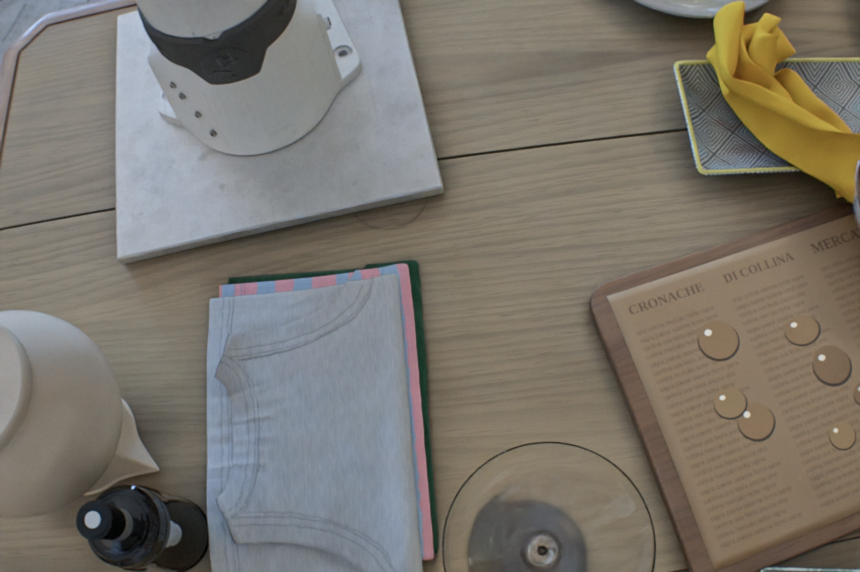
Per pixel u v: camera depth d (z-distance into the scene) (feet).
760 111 1.918
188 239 2.059
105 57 2.395
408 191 2.044
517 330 1.926
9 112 2.370
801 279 1.859
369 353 1.897
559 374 1.875
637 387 1.808
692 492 1.705
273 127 2.068
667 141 2.077
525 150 2.108
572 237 2.001
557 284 1.959
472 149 2.125
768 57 1.927
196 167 2.141
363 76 2.195
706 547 1.657
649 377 1.812
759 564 1.630
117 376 1.987
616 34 2.224
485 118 2.157
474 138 2.137
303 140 2.135
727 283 1.876
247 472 1.821
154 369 1.984
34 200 2.220
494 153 2.114
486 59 2.232
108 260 2.116
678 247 1.962
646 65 2.174
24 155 2.287
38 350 1.500
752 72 1.948
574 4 2.279
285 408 1.868
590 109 2.136
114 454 1.689
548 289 1.957
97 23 2.458
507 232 2.024
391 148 2.097
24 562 1.827
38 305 2.089
